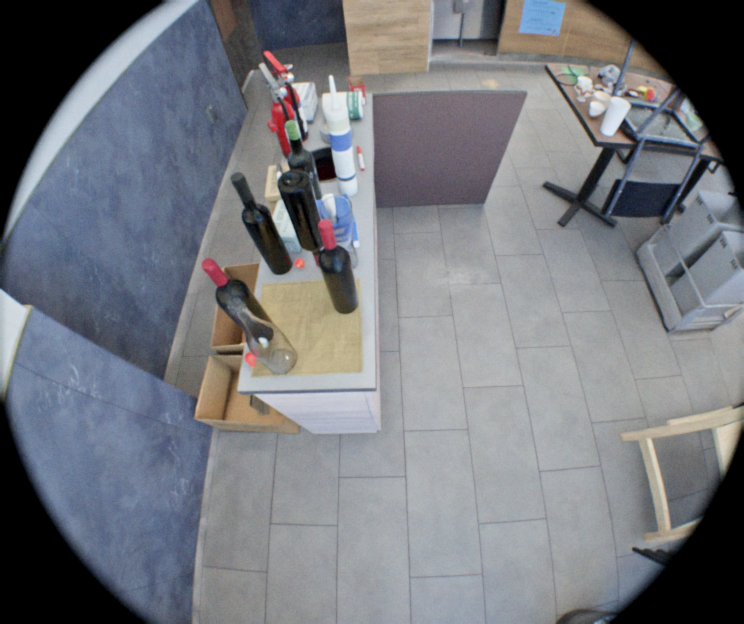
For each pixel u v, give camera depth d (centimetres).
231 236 219.4
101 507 87.9
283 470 150.4
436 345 174.9
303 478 148.4
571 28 275.8
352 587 127.0
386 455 151.2
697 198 141.0
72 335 84.6
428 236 209.5
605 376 161.5
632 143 132.4
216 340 153.5
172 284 185.8
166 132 176.6
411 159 180.8
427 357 172.1
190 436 141.2
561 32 281.4
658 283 174.5
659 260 174.7
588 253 197.2
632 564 120.9
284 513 141.7
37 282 101.2
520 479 142.7
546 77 299.4
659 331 170.5
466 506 139.2
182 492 131.1
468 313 182.6
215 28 221.7
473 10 299.8
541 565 125.8
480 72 305.6
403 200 216.0
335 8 321.3
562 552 127.3
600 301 181.4
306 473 149.3
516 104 145.0
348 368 82.3
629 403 154.2
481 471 145.5
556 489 139.5
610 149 172.6
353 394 92.4
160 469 119.0
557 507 136.0
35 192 97.0
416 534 135.4
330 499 143.7
